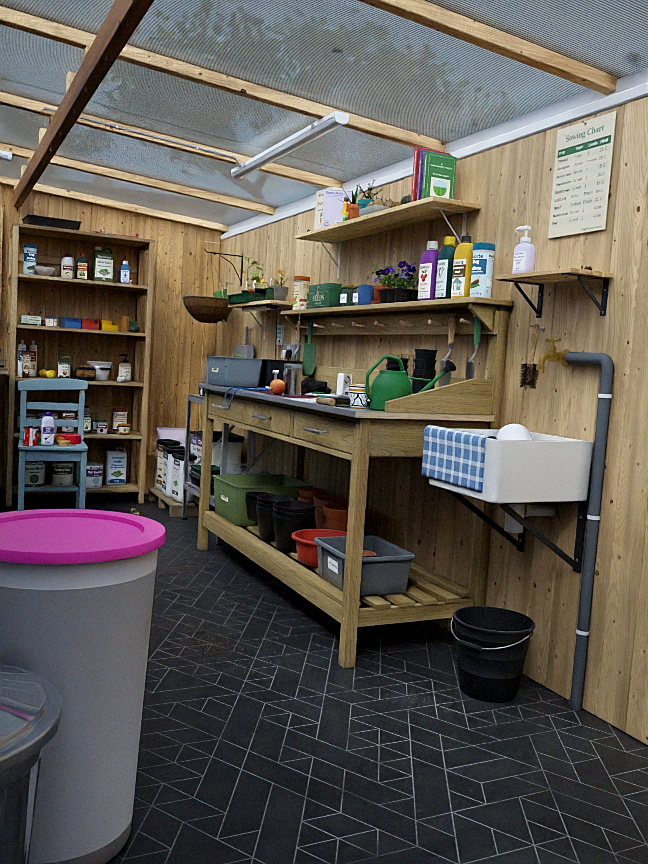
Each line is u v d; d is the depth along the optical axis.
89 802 1.661
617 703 2.553
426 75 2.840
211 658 2.933
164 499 5.542
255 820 1.926
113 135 4.123
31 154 4.634
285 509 3.628
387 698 2.678
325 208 4.086
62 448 5.003
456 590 3.210
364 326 3.953
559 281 2.776
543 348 2.890
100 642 1.618
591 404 2.675
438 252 3.356
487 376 3.102
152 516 5.374
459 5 2.313
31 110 3.714
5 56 3.202
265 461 5.304
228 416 4.136
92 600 1.593
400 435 2.923
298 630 3.294
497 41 2.424
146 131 3.935
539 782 2.189
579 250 2.736
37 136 4.337
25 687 1.396
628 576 2.521
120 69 3.177
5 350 5.632
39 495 5.841
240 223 5.907
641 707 2.468
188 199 5.428
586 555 2.626
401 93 3.038
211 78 3.054
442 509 3.448
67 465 5.710
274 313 5.204
